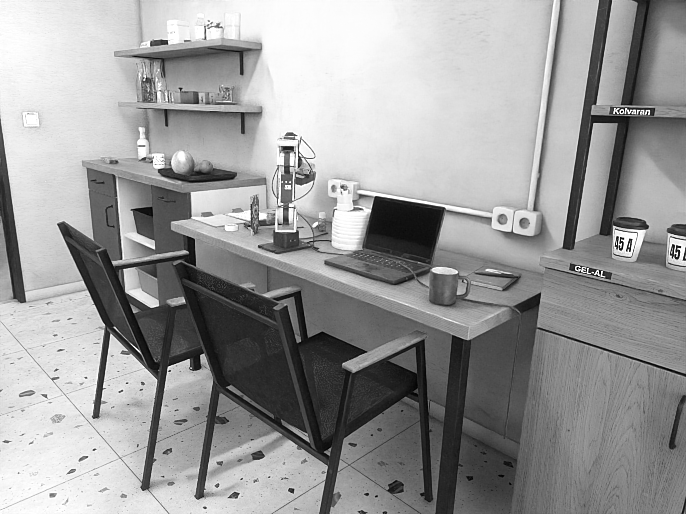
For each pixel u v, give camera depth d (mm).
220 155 3123
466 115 1917
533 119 1743
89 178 3412
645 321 1227
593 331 1318
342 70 2314
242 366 1491
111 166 3110
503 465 1972
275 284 2945
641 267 1284
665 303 1191
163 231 2778
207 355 1604
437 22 1938
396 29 2073
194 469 1899
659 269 1272
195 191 2556
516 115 1783
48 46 3196
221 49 2708
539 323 1418
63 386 2422
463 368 1442
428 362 2244
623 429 1305
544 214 1771
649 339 1228
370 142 2268
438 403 2243
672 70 1444
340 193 2025
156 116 3610
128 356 2725
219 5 2879
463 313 1430
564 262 1328
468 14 1845
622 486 1331
